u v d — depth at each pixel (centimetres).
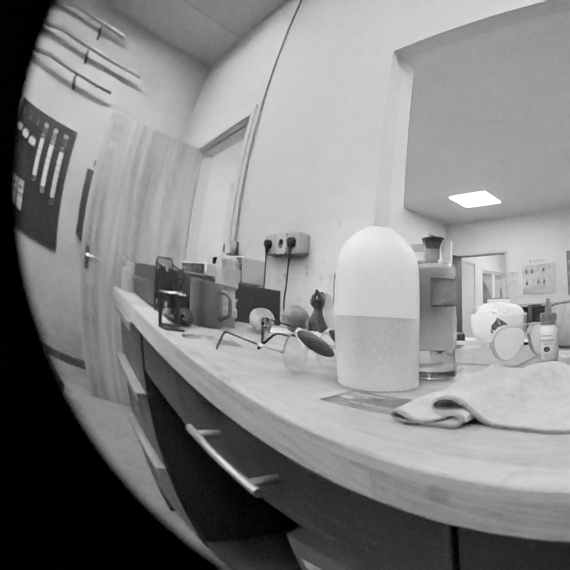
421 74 260.7
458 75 263.7
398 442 16.5
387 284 32.6
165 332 32.7
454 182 482.2
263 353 39.6
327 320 71.0
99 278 116.6
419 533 14.1
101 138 161.9
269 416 18.3
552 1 110.4
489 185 495.2
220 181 291.3
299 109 153.5
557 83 273.0
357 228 114.1
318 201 126.8
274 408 18.6
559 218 614.0
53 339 67.4
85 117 142.4
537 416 21.2
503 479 12.0
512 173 454.6
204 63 273.3
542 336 48.9
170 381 34.6
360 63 142.2
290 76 170.0
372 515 15.7
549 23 121.3
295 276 121.6
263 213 143.0
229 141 206.9
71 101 123.4
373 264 32.9
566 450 14.9
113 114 140.2
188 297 57.9
